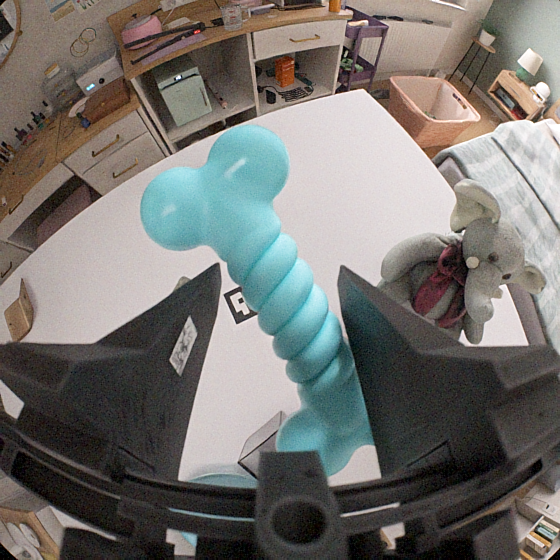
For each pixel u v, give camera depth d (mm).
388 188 426
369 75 1107
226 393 351
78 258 407
